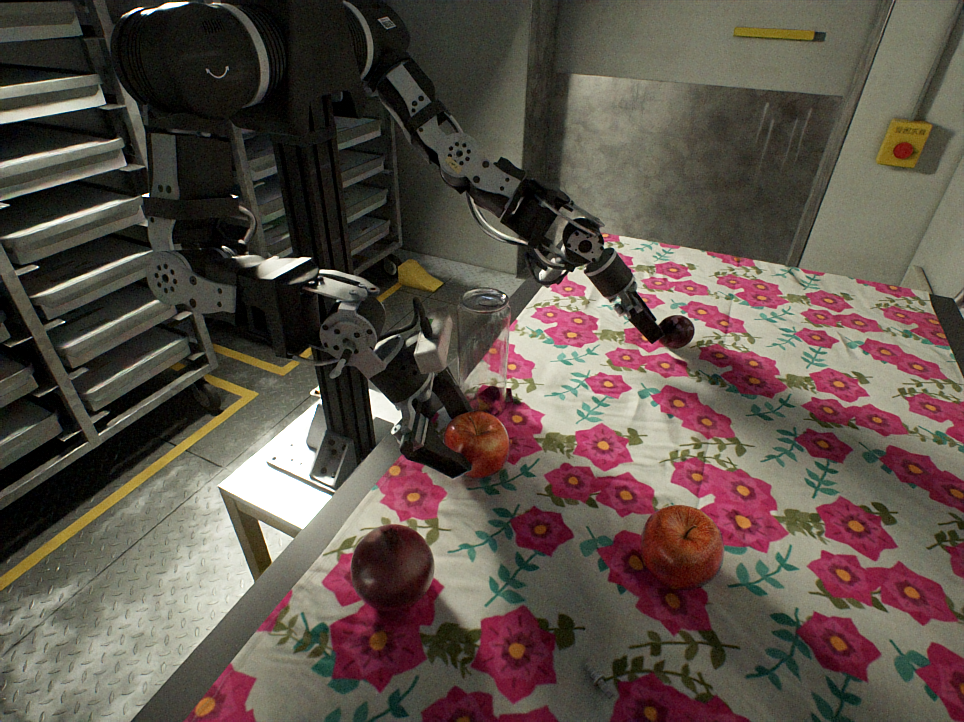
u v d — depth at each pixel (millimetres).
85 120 1886
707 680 459
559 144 2656
